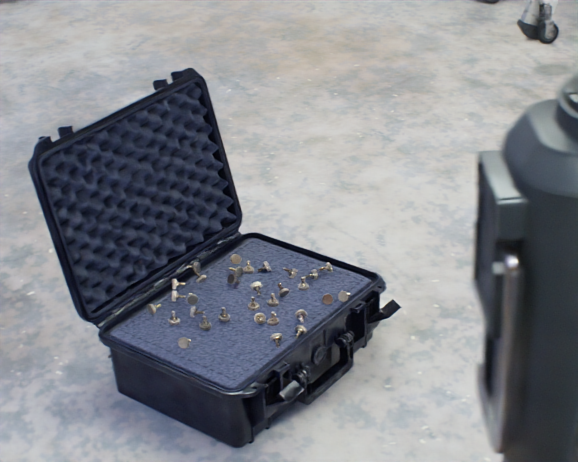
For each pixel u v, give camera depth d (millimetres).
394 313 2194
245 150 3129
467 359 2271
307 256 2376
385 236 2699
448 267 2569
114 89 3547
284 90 3474
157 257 2303
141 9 4197
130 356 2105
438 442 2059
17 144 3237
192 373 2046
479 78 3493
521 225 247
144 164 2269
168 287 2288
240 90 3490
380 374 2243
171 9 4178
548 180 239
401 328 2374
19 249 2725
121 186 2221
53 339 2395
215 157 2415
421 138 3145
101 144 2191
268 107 3370
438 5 4088
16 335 2413
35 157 2050
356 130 3207
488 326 265
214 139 2395
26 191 2983
